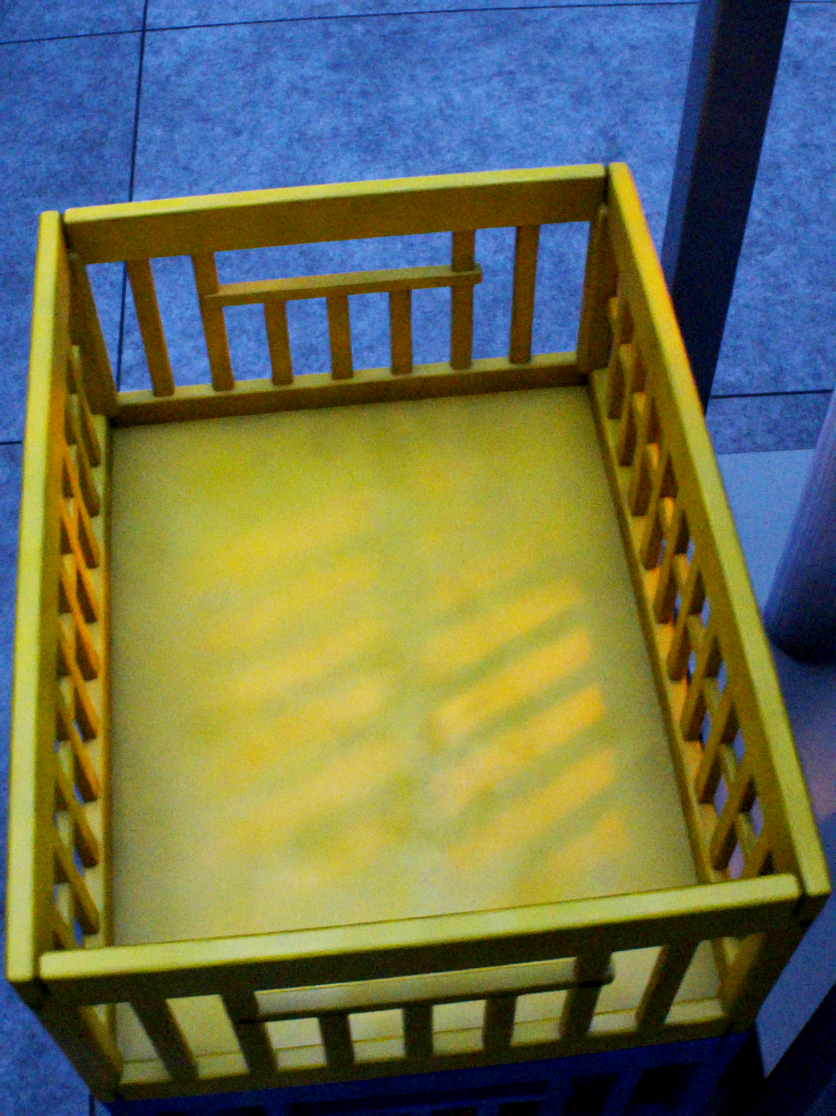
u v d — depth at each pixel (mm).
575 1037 644
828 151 1533
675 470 680
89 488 790
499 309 1400
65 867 613
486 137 1544
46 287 712
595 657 779
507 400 880
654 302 702
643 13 1672
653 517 752
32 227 1474
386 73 1608
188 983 532
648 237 729
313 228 763
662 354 686
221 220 751
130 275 778
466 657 780
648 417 741
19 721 576
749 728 593
